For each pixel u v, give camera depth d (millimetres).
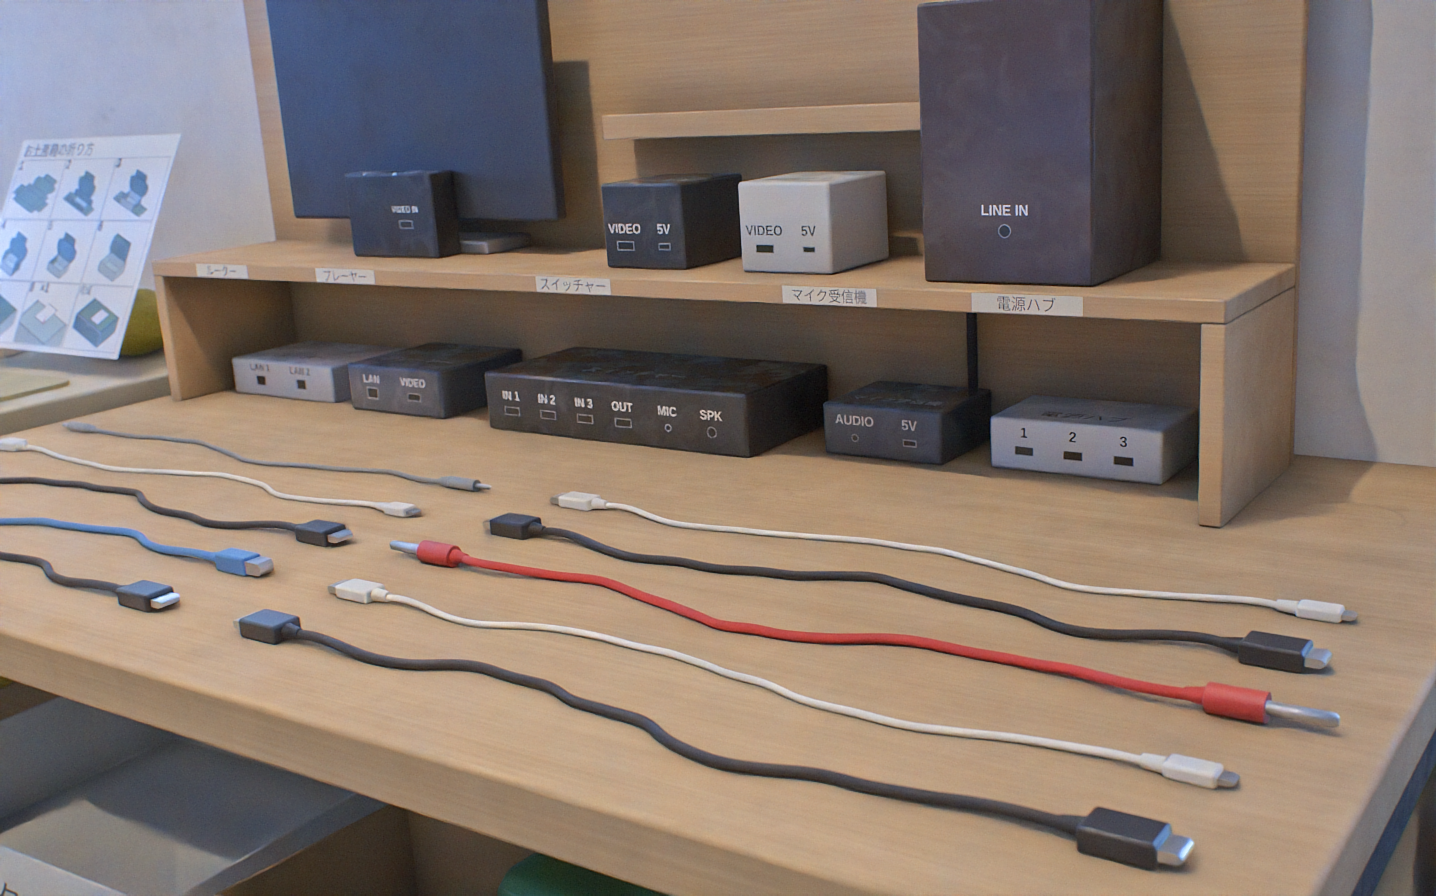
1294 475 1000
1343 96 985
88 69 1753
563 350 1341
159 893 1178
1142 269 998
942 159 972
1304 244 1022
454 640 799
